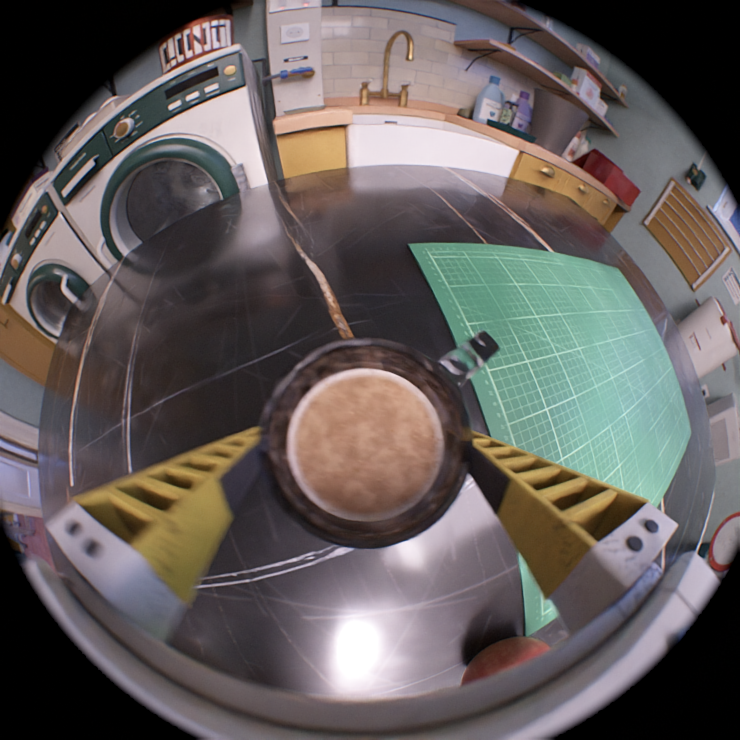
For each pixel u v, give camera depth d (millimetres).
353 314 204
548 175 493
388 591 117
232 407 166
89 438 133
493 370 184
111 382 165
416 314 206
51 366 161
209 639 75
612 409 173
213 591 102
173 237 280
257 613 100
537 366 188
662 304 318
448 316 204
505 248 261
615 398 178
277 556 124
